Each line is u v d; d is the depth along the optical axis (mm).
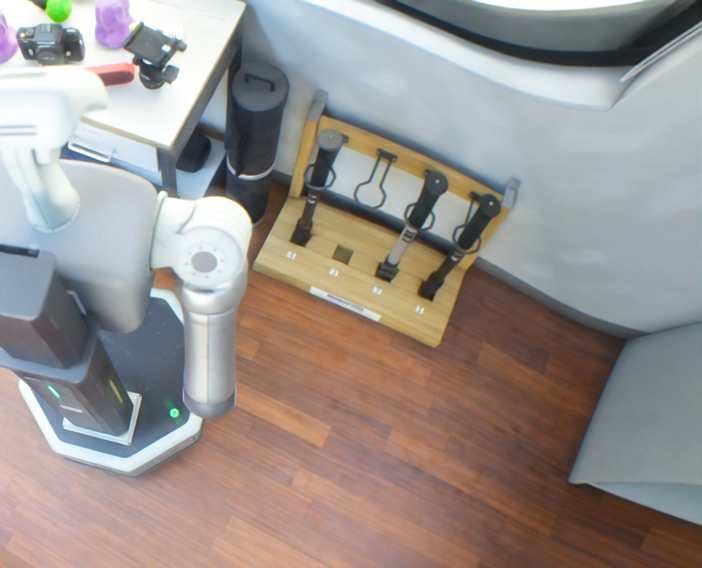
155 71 1292
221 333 1028
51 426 1691
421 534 1619
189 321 1034
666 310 1431
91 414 1340
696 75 991
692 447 1261
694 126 1052
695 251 1263
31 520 1900
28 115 729
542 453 1566
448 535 1597
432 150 1447
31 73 775
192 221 927
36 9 1485
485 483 1600
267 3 1338
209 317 1001
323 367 1799
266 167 1639
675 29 1015
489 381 1663
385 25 1207
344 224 1827
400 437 1699
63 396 1199
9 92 728
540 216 1365
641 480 1317
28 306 785
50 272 789
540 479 1550
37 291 787
